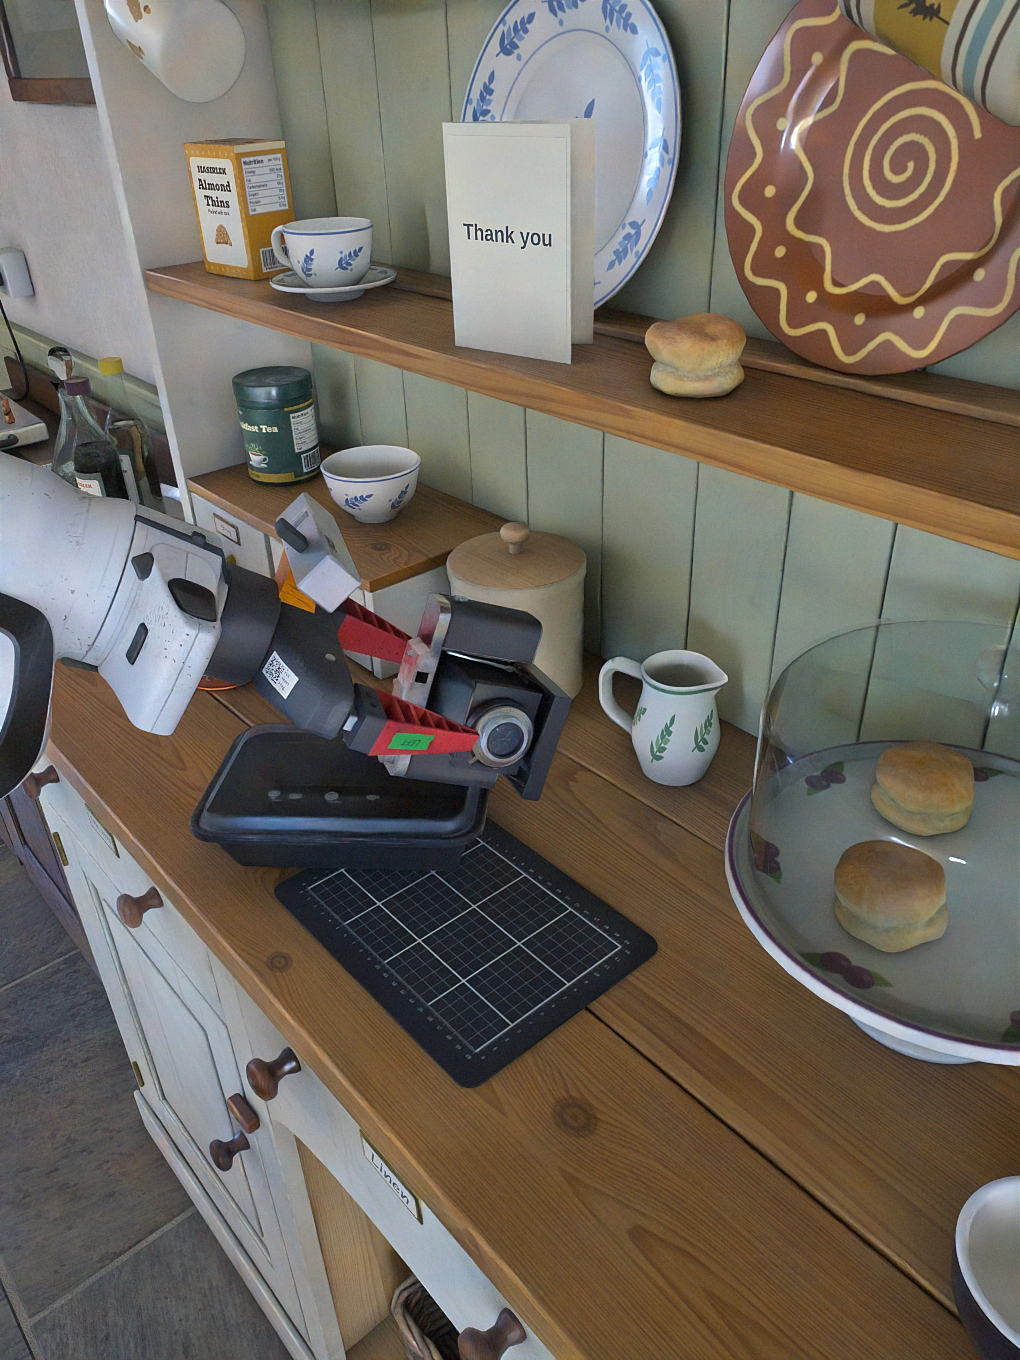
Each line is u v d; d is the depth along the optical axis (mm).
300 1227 1054
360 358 1187
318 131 1088
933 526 510
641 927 735
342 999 689
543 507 1034
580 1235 547
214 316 1171
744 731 937
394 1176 700
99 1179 1561
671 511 902
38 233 1958
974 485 508
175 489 1680
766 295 698
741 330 636
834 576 796
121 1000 1380
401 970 705
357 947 725
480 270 735
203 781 900
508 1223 554
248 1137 1056
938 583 730
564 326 713
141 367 1817
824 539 790
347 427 1266
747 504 835
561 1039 655
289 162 1150
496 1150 591
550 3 786
